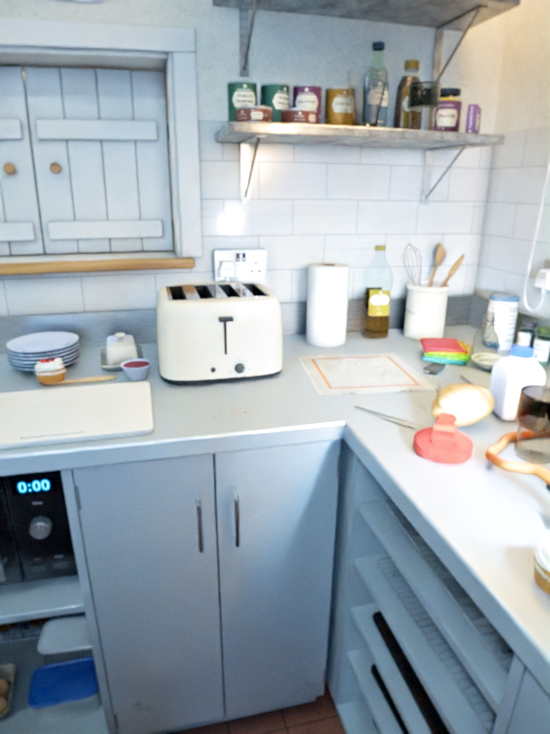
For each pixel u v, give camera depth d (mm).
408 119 1316
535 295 1389
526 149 1372
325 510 1058
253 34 1257
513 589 553
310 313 1425
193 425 946
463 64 1407
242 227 1413
